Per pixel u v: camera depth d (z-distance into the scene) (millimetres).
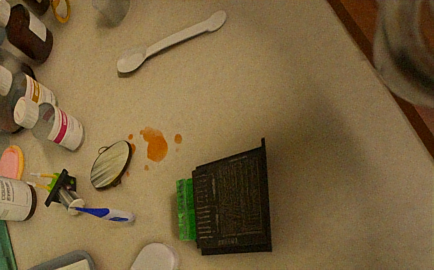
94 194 342
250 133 207
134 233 299
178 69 247
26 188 422
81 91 345
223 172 197
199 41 230
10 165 465
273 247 202
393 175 153
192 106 240
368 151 160
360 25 157
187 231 221
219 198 201
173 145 257
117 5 292
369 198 161
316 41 173
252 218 185
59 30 368
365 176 162
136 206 295
